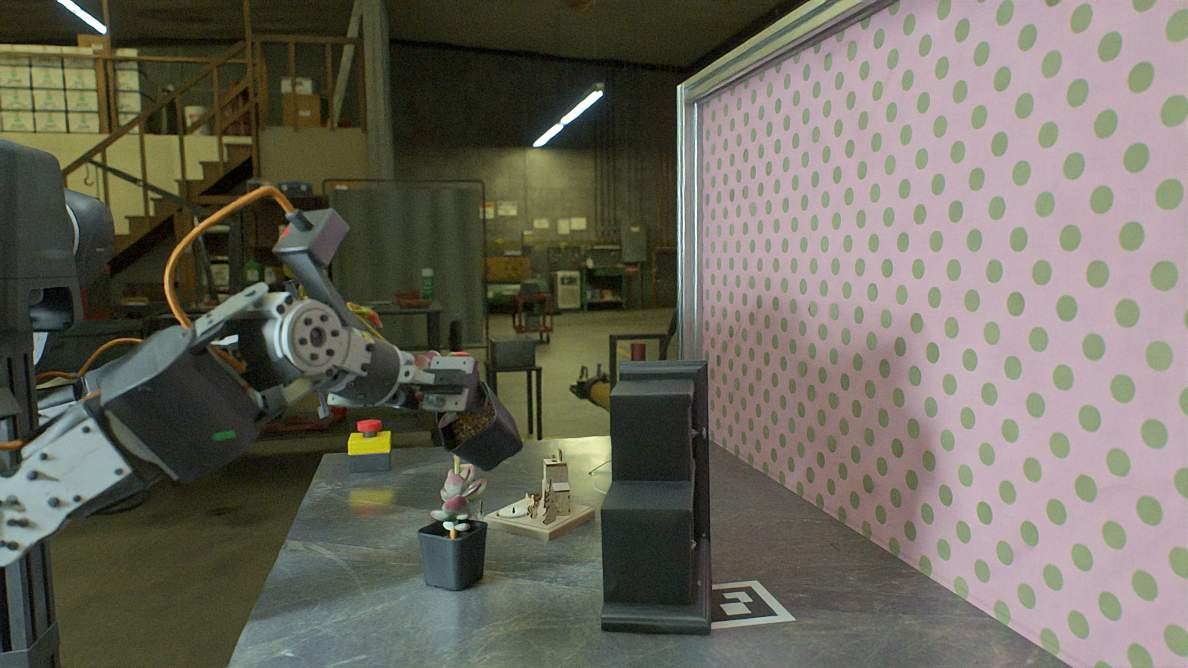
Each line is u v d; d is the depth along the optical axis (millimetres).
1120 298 636
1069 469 692
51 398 836
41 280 681
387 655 731
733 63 1300
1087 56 659
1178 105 582
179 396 551
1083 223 668
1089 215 662
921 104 875
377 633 774
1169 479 600
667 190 16149
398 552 984
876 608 814
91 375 857
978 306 797
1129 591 637
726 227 1434
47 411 834
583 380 4383
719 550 977
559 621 794
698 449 955
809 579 888
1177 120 583
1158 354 605
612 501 802
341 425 4414
